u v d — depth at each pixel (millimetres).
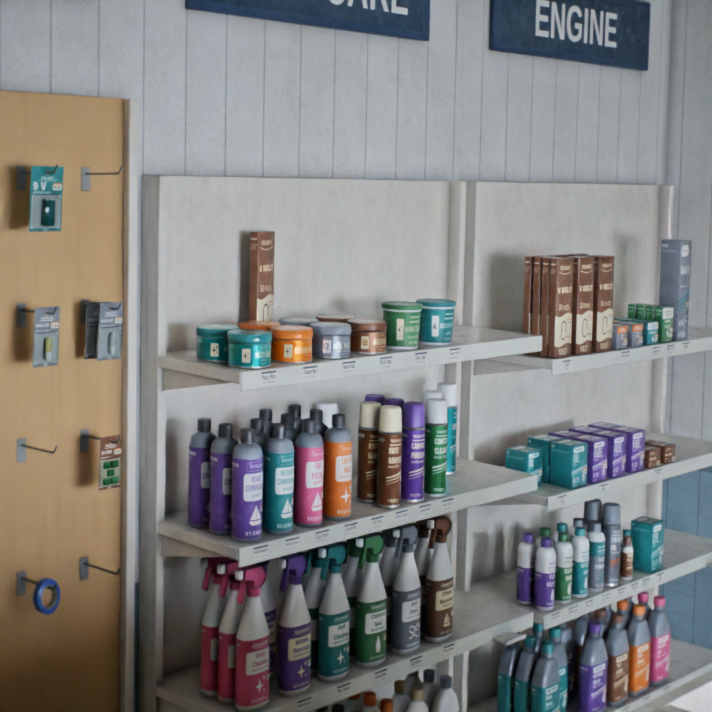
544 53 4520
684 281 4627
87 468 3272
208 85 3496
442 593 3778
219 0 3476
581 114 4739
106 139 3244
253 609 3265
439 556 3781
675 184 5148
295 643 3364
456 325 4193
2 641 3132
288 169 3726
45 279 3147
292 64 3708
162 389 3361
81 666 3301
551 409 4693
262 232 3541
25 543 3158
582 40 4676
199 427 3337
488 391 4422
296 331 3297
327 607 3462
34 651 3198
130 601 3365
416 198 4091
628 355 4369
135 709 3468
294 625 3359
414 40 4069
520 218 4482
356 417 3965
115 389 3316
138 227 3365
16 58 3078
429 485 3740
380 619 3591
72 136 3173
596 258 4244
